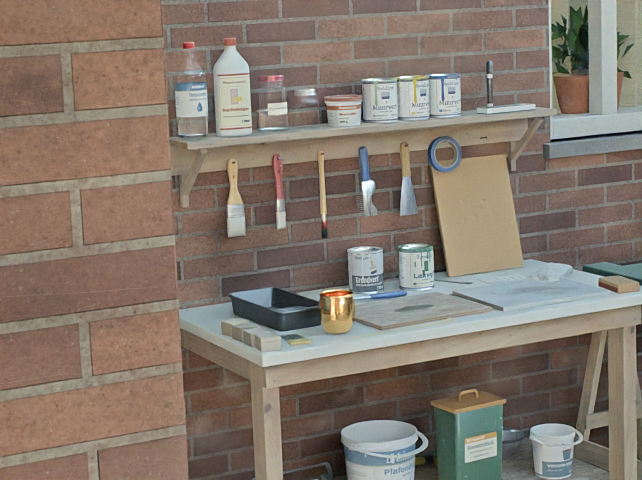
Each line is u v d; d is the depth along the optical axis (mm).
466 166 4554
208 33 4138
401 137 4431
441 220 4493
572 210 4778
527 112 4446
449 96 4345
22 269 1412
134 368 1476
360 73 4369
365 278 4295
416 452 4203
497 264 4559
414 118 4312
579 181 4776
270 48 4229
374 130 4219
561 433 4484
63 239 1426
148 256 1468
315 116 4321
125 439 1482
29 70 1391
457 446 4260
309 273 4378
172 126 4126
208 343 4020
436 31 4467
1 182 1392
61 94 1407
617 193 4851
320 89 4317
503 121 4587
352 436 4353
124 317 1465
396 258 4505
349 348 3761
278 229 4314
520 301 4075
